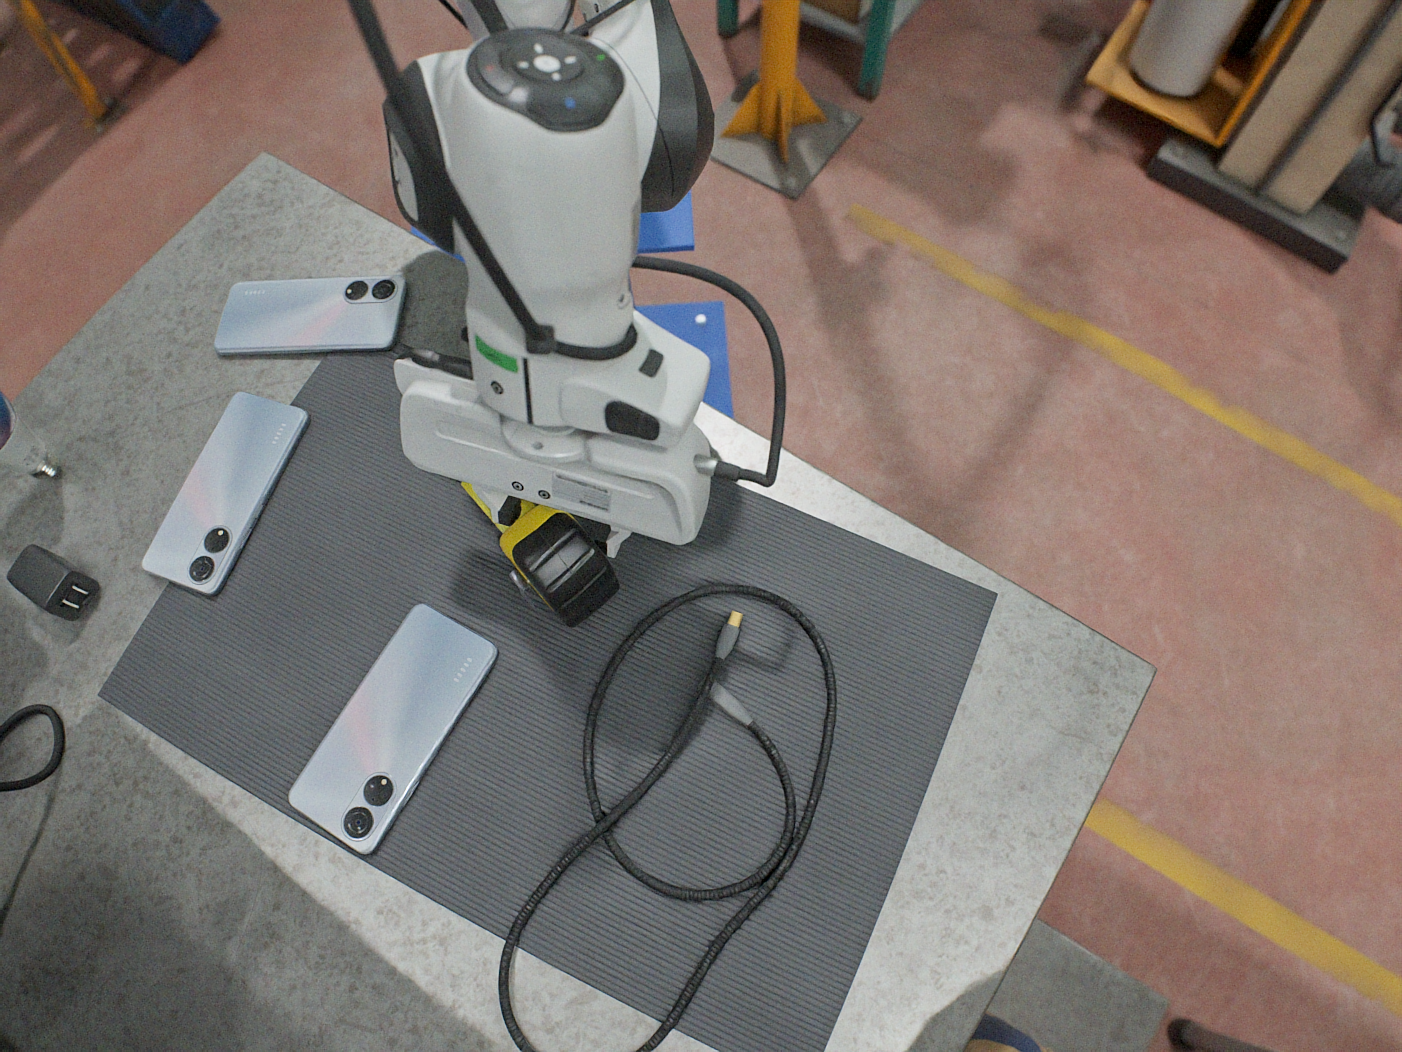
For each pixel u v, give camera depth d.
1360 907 1.293
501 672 0.602
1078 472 1.591
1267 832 1.344
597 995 0.527
